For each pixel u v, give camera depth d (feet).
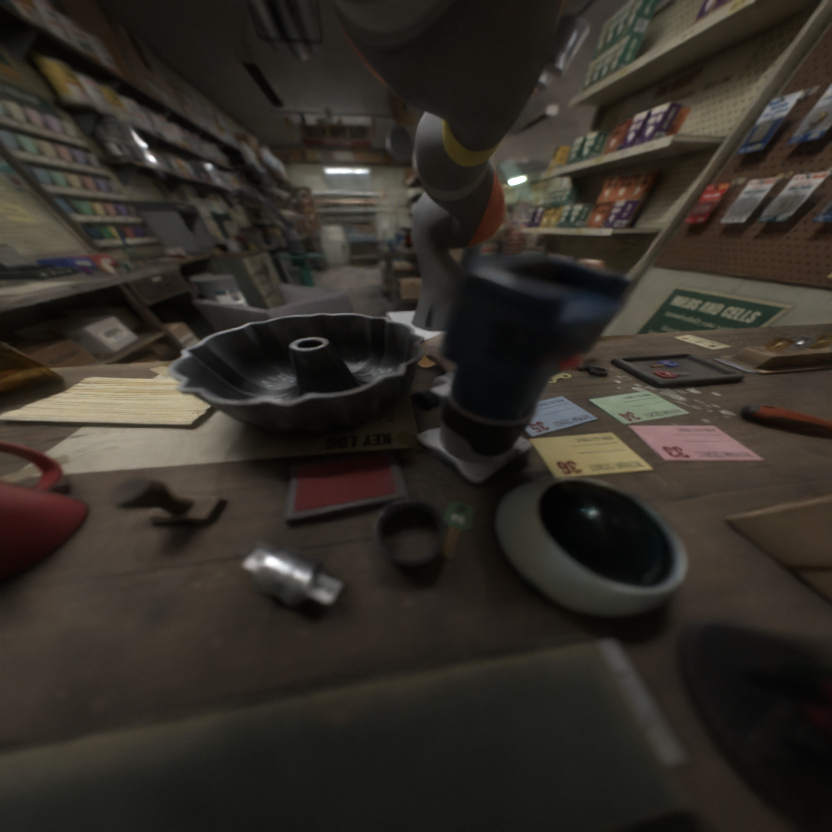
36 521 0.546
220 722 0.346
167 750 0.327
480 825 0.285
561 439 0.859
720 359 1.351
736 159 2.966
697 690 0.382
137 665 0.426
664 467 0.766
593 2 5.797
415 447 0.838
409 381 0.886
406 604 0.492
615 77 3.477
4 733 0.369
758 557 0.558
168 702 0.392
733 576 0.529
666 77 3.475
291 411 0.644
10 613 0.484
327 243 23.096
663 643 0.445
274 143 17.088
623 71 3.367
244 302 7.083
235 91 10.478
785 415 0.872
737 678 0.395
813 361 1.268
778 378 1.202
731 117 2.944
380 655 0.434
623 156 3.427
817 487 0.705
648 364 1.304
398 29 0.584
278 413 0.684
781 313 2.826
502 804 0.296
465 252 11.482
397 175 19.867
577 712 0.351
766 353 1.212
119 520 0.636
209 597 0.503
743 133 2.873
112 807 0.295
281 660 0.430
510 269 0.369
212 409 1.003
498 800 0.298
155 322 4.831
